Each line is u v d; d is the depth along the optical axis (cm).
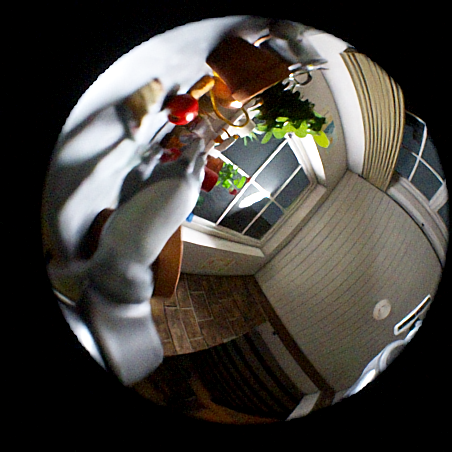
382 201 73.5
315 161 91.0
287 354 69.2
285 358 66.9
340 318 69.3
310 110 13.6
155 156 11.4
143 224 6.5
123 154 8.8
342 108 46.0
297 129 13.6
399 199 49.9
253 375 88.6
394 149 24.7
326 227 121.4
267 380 72.8
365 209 90.2
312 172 109.3
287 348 74.2
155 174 7.1
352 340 42.1
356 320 54.4
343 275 89.5
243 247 125.7
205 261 96.7
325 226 122.6
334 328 67.5
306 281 116.0
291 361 60.4
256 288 144.4
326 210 126.8
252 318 95.3
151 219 7.1
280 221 139.0
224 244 104.9
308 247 129.5
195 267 96.3
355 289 73.3
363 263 77.4
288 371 51.8
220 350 167.2
